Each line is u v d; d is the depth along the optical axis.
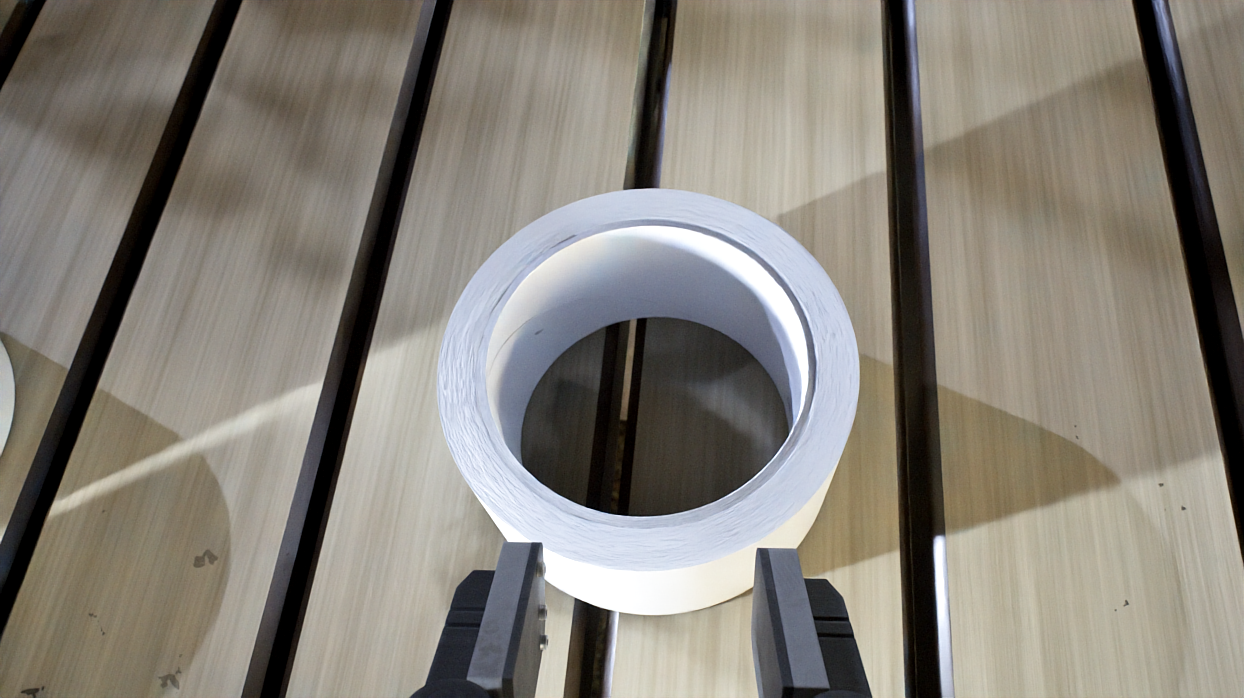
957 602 0.238
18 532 0.273
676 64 0.328
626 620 0.243
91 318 0.303
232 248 0.309
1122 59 0.311
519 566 0.158
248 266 0.305
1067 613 0.234
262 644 0.251
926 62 0.318
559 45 0.337
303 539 0.267
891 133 0.310
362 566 0.256
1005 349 0.268
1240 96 0.300
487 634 0.142
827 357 0.218
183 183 0.324
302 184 0.319
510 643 0.140
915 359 0.281
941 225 0.289
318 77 0.340
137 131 0.337
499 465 0.213
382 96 0.333
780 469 0.207
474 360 0.225
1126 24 0.318
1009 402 0.261
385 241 0.318
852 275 0.284
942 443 0.257
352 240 0.306
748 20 0.335
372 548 0.258
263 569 0.258
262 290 0.300
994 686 0.228
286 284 0.301
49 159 0.335
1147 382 0.260
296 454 0.273
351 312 0.296
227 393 0.285
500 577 0.155
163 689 0.246
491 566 0.253
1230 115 0.297
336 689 0.242
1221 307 0.271
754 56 0.327
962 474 0.253
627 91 0.324
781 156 0.306
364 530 0.261
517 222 0.303
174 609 0.256
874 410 0.264
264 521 0.265
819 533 0.250
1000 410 0.260
